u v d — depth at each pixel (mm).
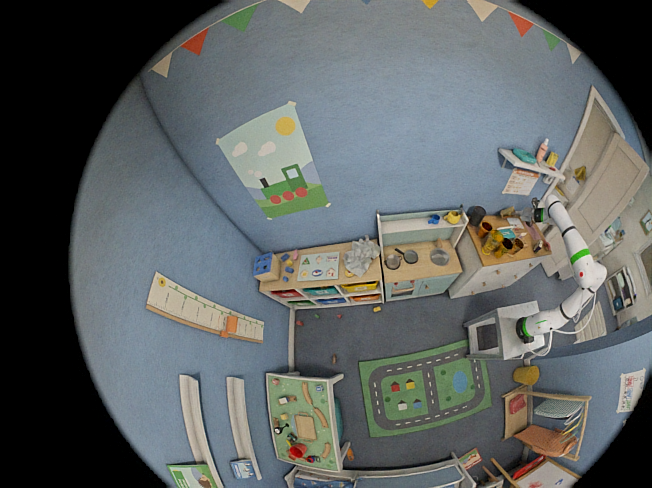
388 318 1539
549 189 734
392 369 1302
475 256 972
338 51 253
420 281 1229
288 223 1010
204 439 203
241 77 233
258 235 1063
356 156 677
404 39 210
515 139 513
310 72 313
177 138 292
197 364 449
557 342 1049
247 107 360
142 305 233
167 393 200
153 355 219
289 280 1132
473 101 404
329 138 582
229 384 595
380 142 622
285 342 1362
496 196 893
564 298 1264
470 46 176
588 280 301
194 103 212
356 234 1188
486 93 352
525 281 1499
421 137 598
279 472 486
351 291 1306
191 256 558
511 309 853
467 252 1075
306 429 743
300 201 870
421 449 863
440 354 1311
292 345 1447
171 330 364
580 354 440
